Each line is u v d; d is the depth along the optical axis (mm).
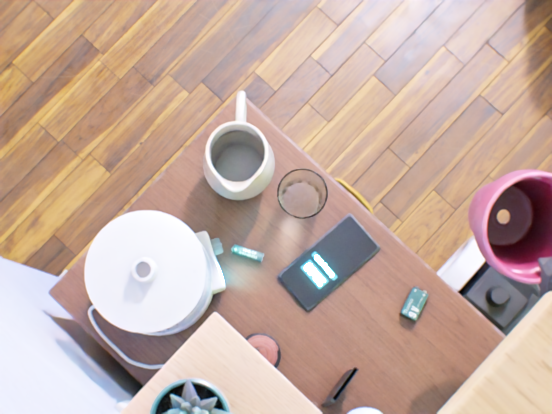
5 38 2662
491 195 1371
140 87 2645
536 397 440
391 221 2603
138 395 1171
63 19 2667
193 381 1109
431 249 2594
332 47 2657
